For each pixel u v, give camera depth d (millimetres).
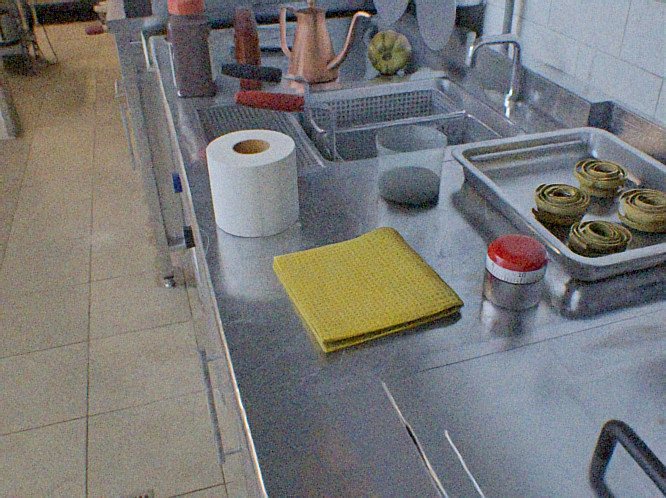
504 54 1218
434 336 623
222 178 748
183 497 1495
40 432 1665
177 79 1256
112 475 1549
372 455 503
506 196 779
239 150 793
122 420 1699
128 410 1729
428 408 544
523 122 1082
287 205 783
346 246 741
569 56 1105
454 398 553
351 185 895
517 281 632
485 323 638
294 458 502
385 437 519
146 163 1941
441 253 746
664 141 905
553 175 909
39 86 4100
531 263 625
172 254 2383
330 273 697
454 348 607
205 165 958
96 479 1539
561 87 1059
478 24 1382
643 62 939
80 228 2555
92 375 1845
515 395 551
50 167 3048
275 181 751
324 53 1318
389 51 1330
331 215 825
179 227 2139
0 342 1972
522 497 461
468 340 617
